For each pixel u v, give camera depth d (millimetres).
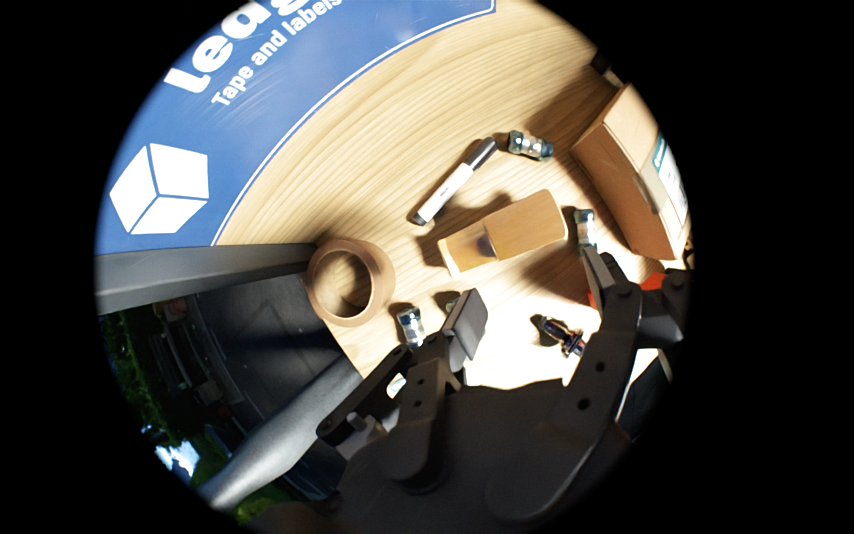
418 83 119
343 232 275
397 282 261
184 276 103
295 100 85
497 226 159
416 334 234
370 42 70
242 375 1861
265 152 105
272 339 1579
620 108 81
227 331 1831
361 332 283
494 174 214
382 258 237
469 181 224
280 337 1542
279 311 1508
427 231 244
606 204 169
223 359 1976
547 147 168
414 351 98
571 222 191
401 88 118
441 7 54
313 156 139
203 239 125
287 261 219
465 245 196
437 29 72
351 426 68
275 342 1571
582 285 193
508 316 226
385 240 260
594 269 55
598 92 137
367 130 147
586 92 146
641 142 79
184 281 104
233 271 149
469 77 130
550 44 91
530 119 189
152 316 2116
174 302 2059
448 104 161
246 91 60
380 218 259
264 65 54
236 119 71
